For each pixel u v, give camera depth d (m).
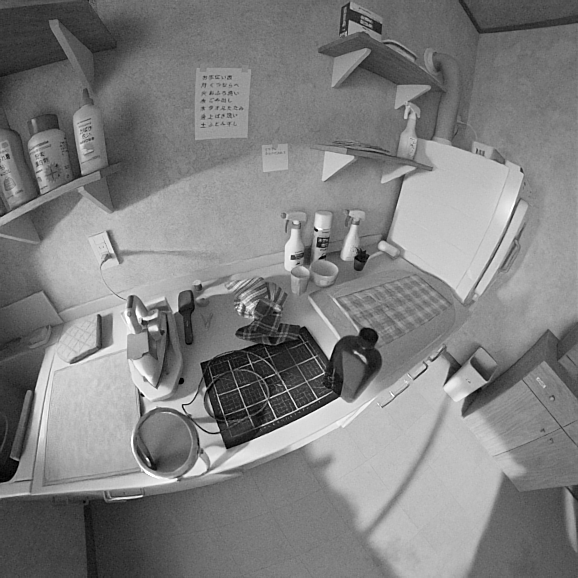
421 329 0.554
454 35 0.355
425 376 1.313
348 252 0.835
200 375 0.435
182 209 0.530
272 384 0.436
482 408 0.825
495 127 0.635
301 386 0.437
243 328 0.539
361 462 0.880
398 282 0.725
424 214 0.778
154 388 0.368
